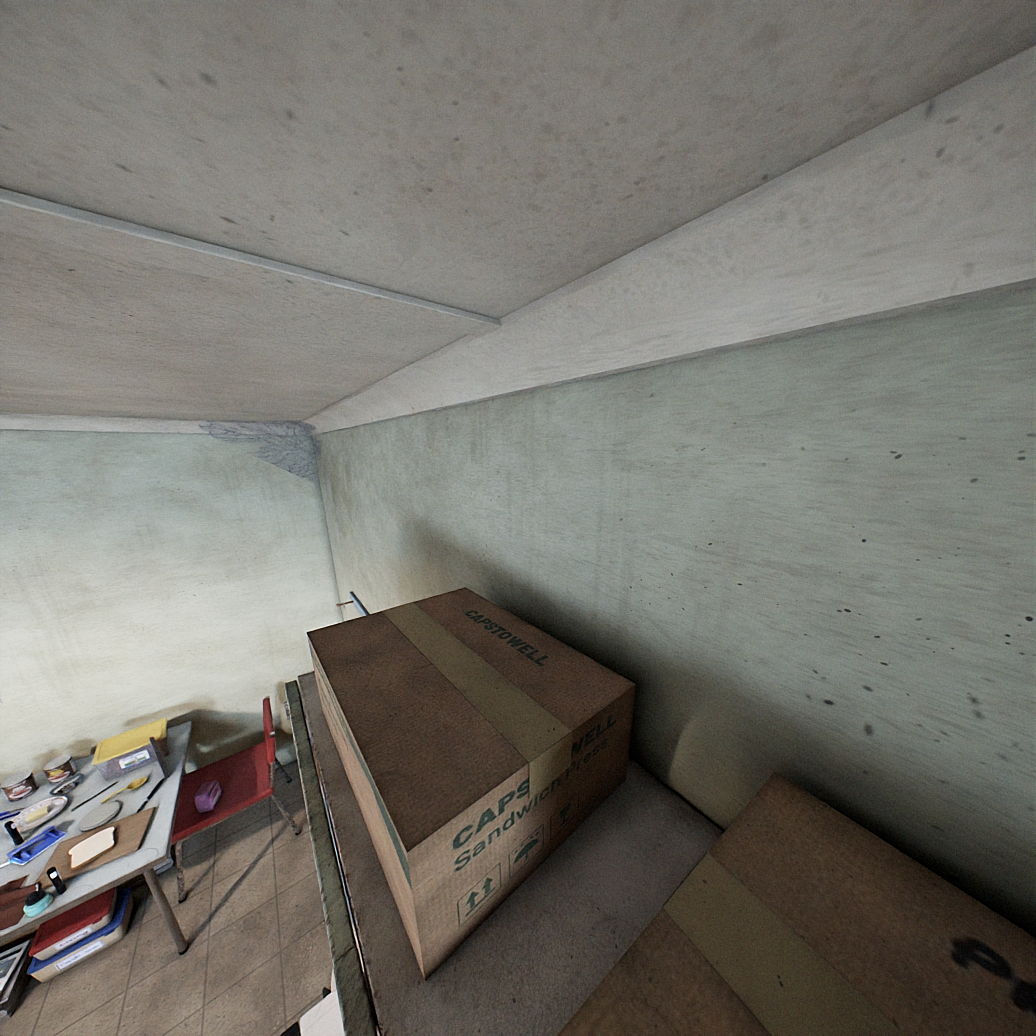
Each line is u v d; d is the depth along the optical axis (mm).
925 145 146
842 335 219
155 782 1510
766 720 297
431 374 565
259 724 2106
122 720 1725
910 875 211
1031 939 184
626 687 355
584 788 340
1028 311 168
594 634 444
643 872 310
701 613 326
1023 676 188
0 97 134
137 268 261
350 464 1330
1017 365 173
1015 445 177
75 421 1411
